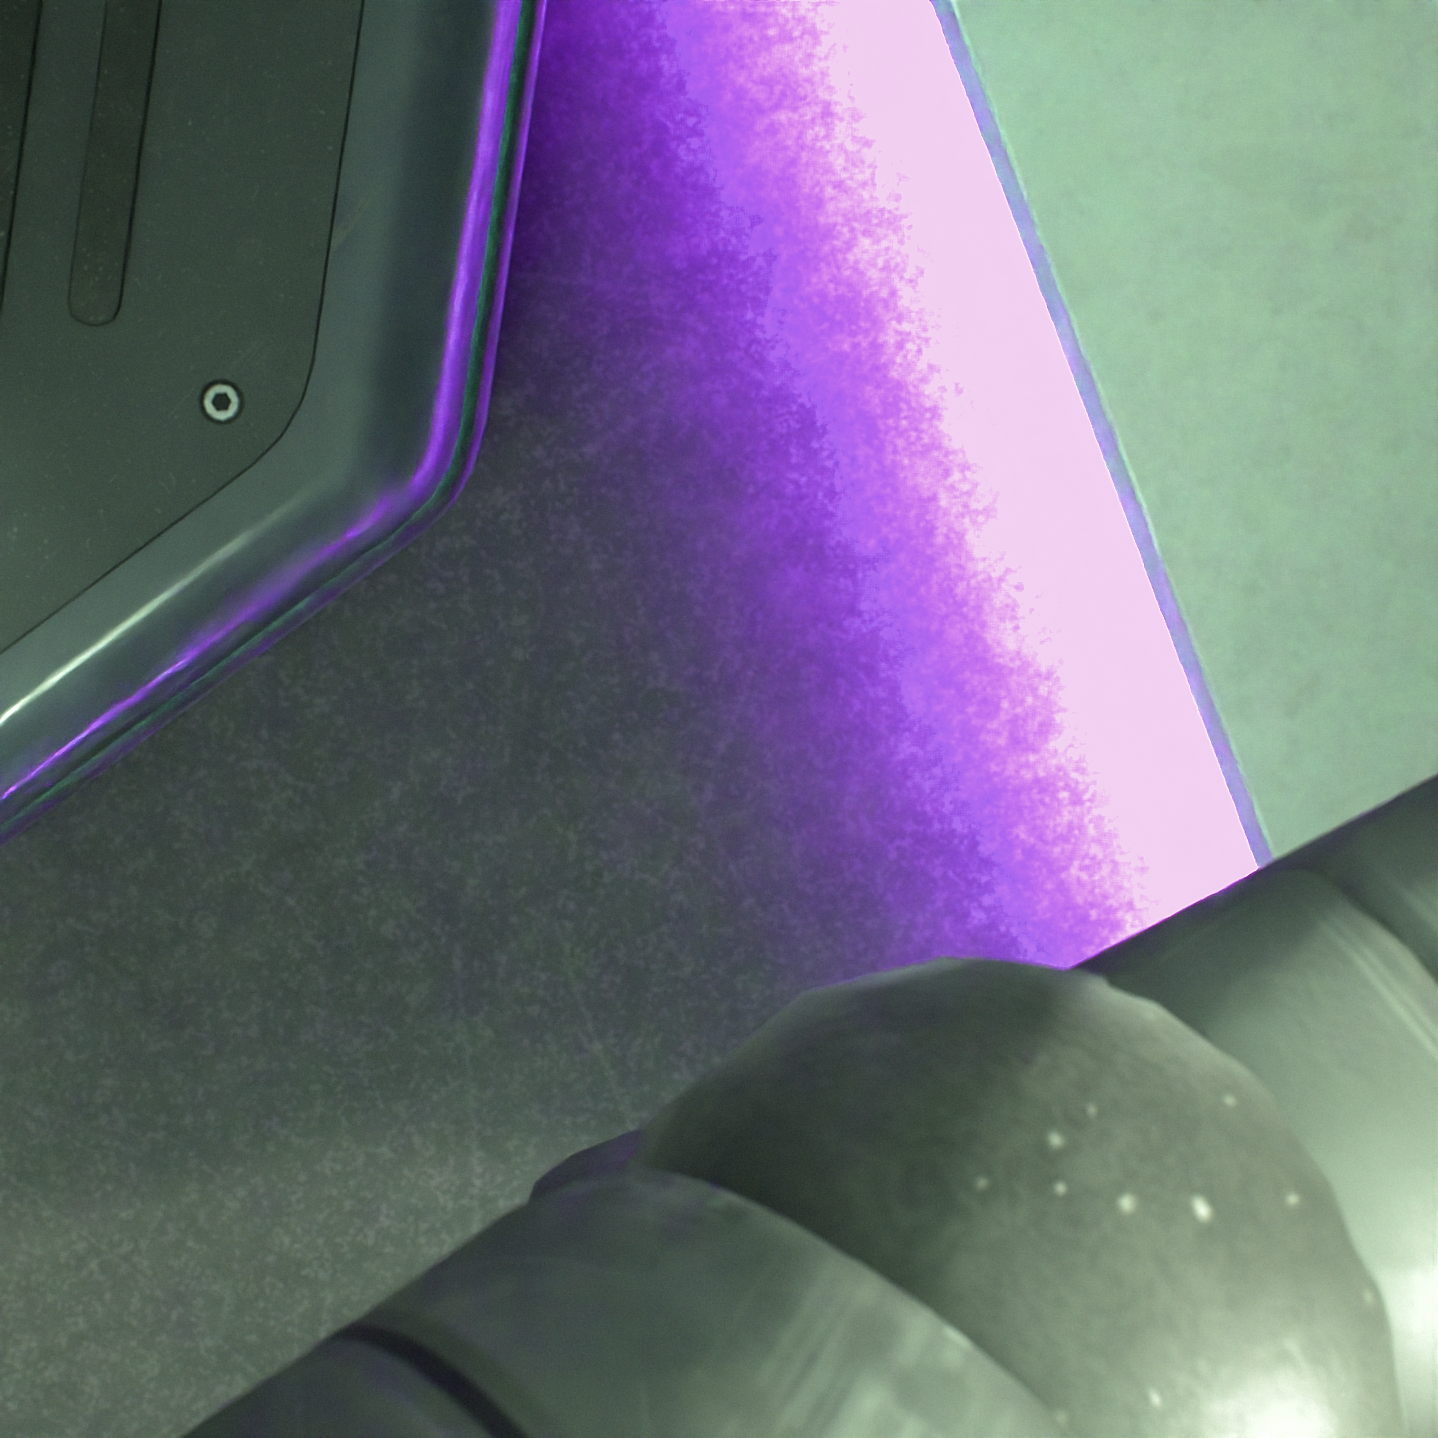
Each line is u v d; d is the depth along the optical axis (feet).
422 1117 3.088
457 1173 3.093
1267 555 2.642
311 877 3.066
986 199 3.023
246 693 3.049
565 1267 0.285
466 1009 3.080
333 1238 3.096
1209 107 2.610
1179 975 0.315
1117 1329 0.288
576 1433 0.265
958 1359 0.277
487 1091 3.087
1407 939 0.321
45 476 2.215
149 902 3.065
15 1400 3.104
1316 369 2.630
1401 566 2.645
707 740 3.062
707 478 3.040
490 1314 0.281
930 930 3.082
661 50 3.005
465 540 3.041
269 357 2.211
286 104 2.196
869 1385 0.273
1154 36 2.604
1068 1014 0.304
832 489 3.044
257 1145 3.087
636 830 3.068
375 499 2.239
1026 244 2.703
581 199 3.016
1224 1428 0.288
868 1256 0.288
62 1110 3.080
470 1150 3.091
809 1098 0.300
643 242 3.020
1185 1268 0.292
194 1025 3.076
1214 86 2.608
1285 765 2.657
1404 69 2.610
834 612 3.054
